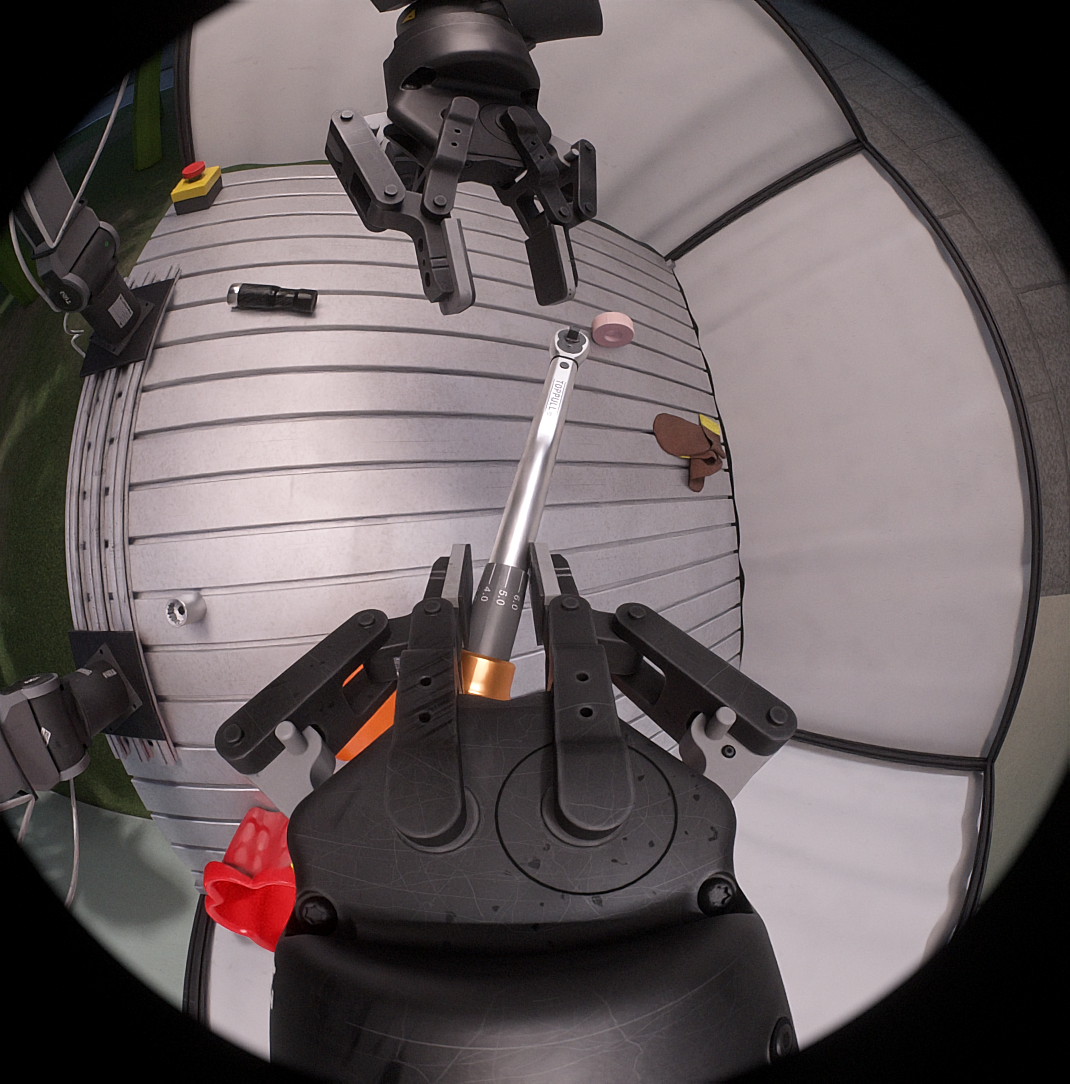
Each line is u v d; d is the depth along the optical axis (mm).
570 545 453
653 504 536
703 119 249
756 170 338
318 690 63
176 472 239
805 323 448
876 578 390
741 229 486
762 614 610
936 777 153
